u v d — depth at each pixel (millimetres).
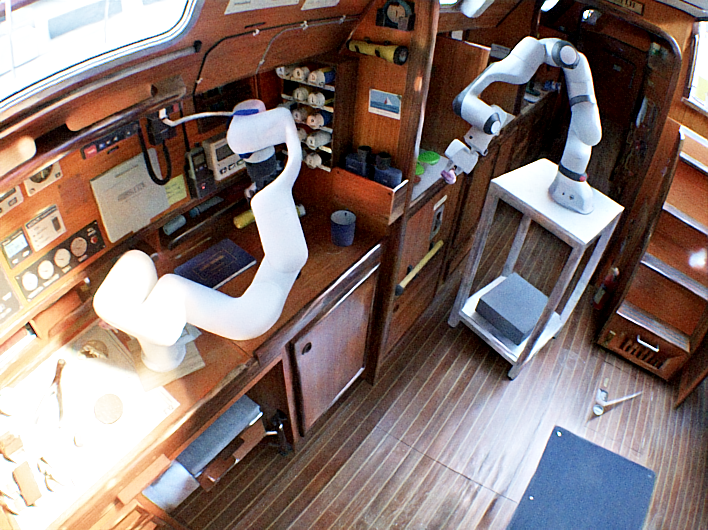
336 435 1718
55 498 604
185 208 1170
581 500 1464
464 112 1408
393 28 937
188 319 789
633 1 1499
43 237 786
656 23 1496
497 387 1961
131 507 744
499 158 2255
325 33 979
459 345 2154
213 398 893
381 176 1191
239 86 1272
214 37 676
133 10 2137
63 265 860
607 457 1627
